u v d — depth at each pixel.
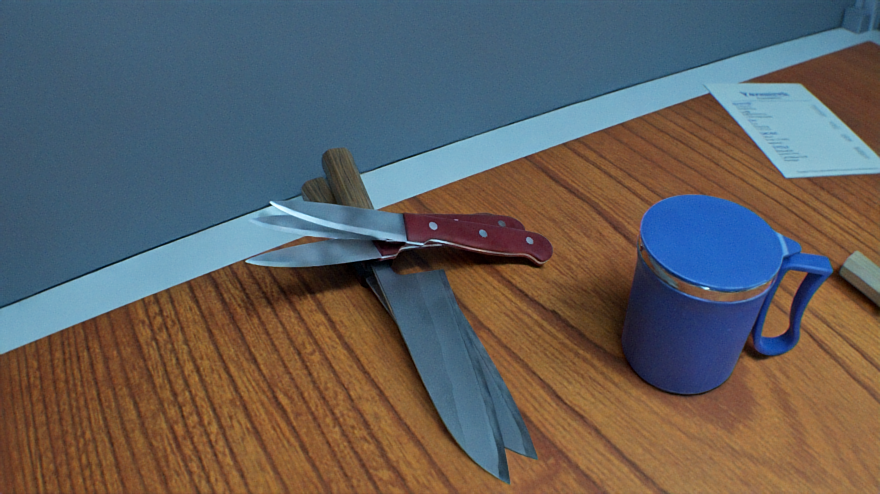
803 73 0.768
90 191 0.466
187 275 0.495
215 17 0.448
